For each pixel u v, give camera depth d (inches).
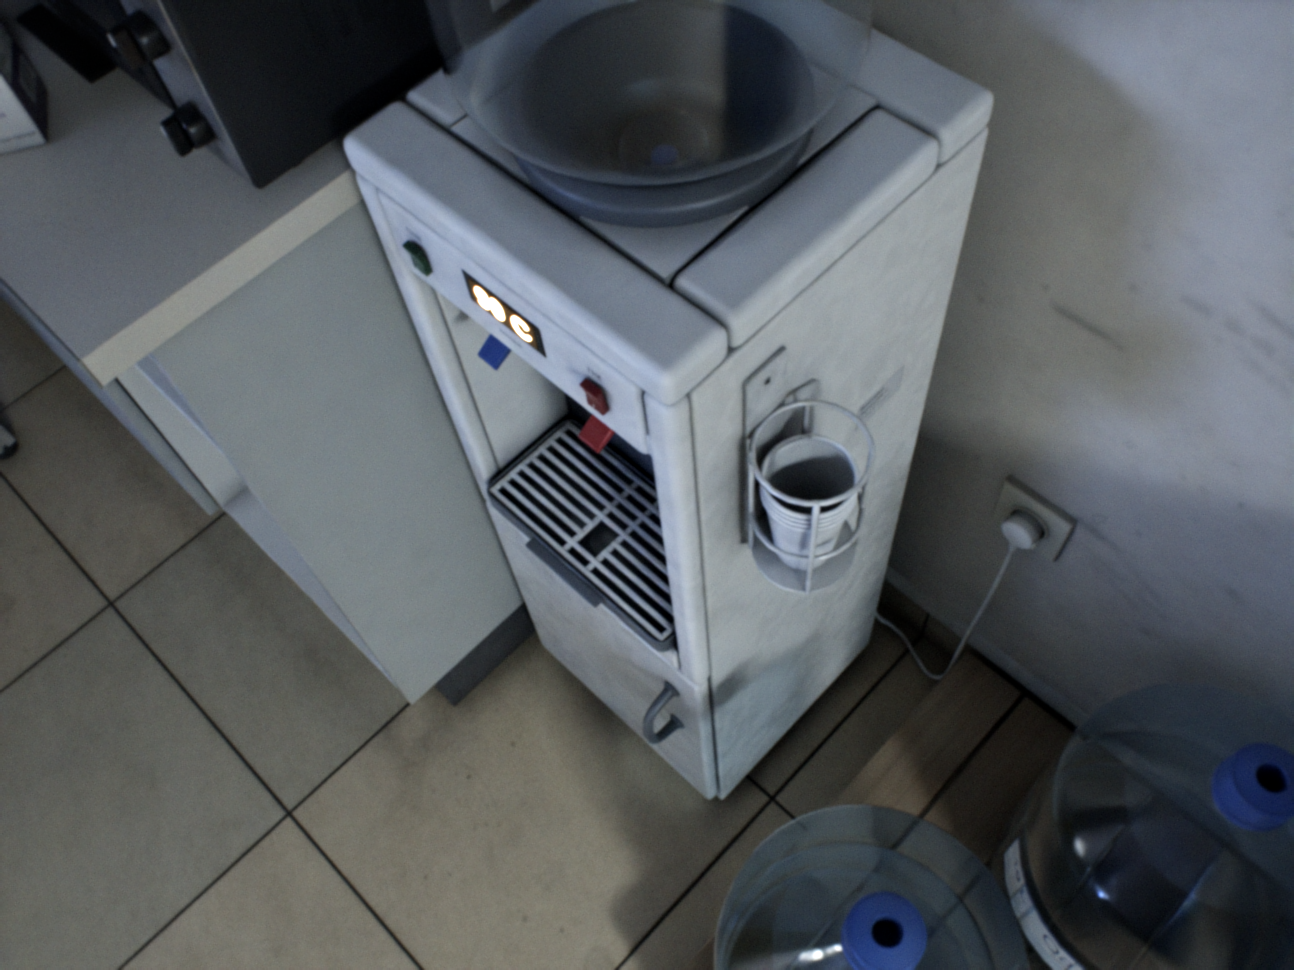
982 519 50.75
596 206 28.27
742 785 59.43
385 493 45.91
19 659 66.30
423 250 32.01
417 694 58.56
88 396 75.74
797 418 33.43
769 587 41.67
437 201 29.49
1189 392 36.42
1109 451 41.25
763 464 31.87
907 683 61.52
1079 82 31.57
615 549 44.28
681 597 36.40
